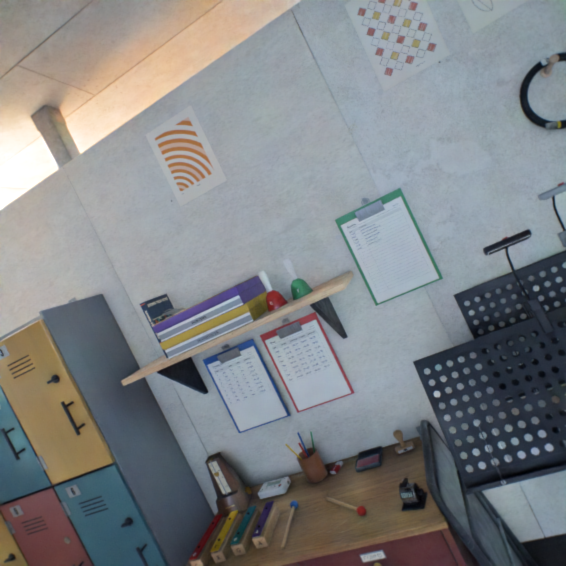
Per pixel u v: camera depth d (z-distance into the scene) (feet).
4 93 5.184
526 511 4.868
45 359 4.924
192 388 5.511
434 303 4.765
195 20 5.538
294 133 4.871
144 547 4.924
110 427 5.077
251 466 5.749
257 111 4.943
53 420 5.044
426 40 4.359
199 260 5.455
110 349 5.616
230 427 5.737
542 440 3.324
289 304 4.466
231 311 4.536
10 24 4.259
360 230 4.799
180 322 4.730
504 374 3.556
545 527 4.841
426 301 4.784
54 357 4.883
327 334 5.158
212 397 5.736
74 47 4.981
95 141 7.409
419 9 4.330
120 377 5.561
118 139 5.481
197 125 5.163
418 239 4.650
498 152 4.353
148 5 4.883
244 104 4.971
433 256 4.686
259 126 4.966
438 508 3.759
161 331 4.821
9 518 5.523
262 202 5.106
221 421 5.760
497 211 4.444
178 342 4.746
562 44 4.060
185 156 5.270
